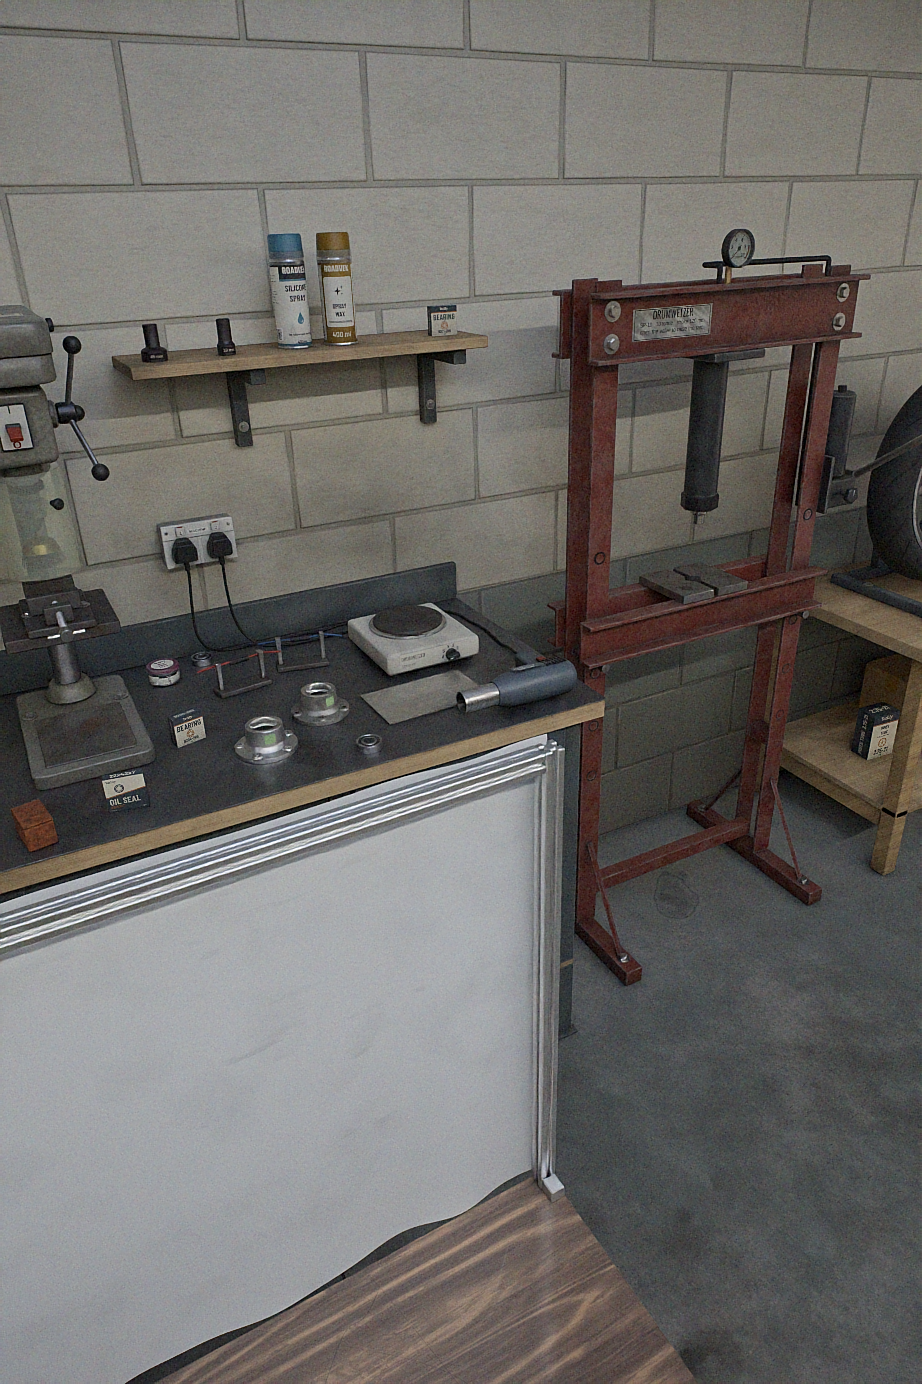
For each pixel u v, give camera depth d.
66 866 1.419
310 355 1.738
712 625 2.289
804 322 2.057
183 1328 0.917
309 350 1.752
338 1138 0.914
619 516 2.477
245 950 0.769
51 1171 0.762
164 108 1.652
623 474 2.434
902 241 2.566
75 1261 0.812
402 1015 0.899
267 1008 0.804
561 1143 1.963
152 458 1.870
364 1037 0.882
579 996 2.330
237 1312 0.939
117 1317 0.868
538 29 1.898
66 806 1.522
